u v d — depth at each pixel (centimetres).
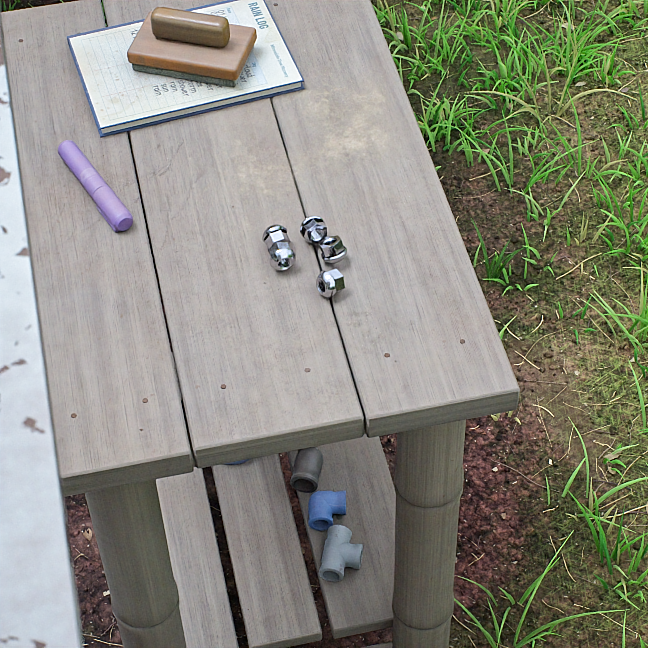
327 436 128.7
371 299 136.2
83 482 125.8
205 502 185.0
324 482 186.5
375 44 158.9
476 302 135.6
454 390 129.3
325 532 181.8
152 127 151.5
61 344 133.7
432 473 142.8
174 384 130.5
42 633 31.5
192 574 178.6
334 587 177.0
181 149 149.4
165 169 147.6
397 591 162.4
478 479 210.4
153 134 150.9
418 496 146.0
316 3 163.6
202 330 134.3
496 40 270.6
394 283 137.3
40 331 37.7
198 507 184.6
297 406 128.6
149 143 150.0
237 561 179.6
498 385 129.5
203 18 151.6
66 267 139.6
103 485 126.7
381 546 180.4
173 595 152.2
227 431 127.1
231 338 133.6
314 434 128.1
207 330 134.3
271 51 156.7
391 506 184.0
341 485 186.1
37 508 33.5
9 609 31.8
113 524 138.2
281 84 153.4
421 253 139.6
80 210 144.3
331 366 131.3
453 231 141.3
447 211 143.0
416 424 129.8
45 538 33.0
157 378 131.0
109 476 125.9
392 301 136.0
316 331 133.9
